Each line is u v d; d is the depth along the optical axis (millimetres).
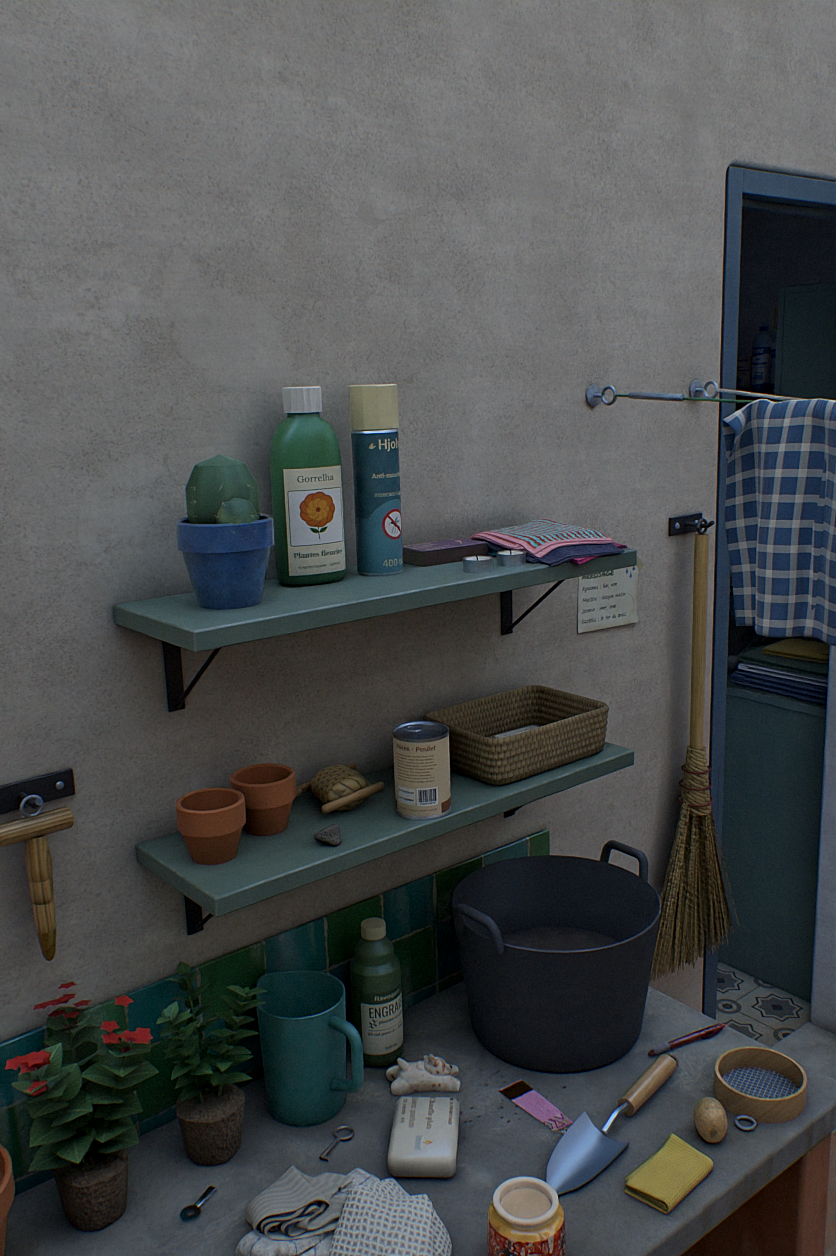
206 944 1453
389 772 1581
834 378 2877
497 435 1642
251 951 1490
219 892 1226
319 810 1450
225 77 1285
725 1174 1326
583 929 1734
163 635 1202
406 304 1499
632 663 1925
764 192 1957
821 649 3183
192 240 1290
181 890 1277
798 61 1961
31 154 1161
